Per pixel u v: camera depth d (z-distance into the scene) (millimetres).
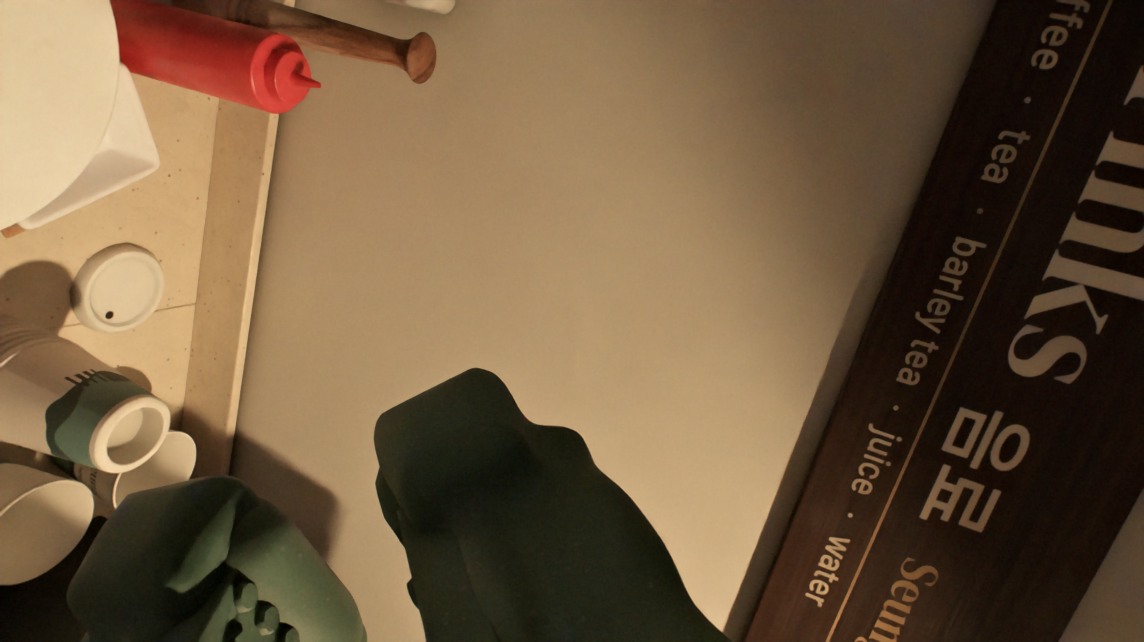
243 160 609
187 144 590
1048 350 439
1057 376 441
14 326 467
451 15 539
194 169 606
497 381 71
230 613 65
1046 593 466
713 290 513
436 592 56
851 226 474
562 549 57
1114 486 442
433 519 62
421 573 59
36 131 298
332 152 597
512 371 579
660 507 558
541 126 532
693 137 497
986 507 468
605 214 529
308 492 675
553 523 60
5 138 288
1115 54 401
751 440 524
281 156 614
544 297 557
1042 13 409
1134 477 437
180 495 68
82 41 304
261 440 683
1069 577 460
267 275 643
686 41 487
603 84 511
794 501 522
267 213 630
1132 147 406
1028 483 457
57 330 533
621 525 58
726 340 516
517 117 537
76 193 467
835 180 472
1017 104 421
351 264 611
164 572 62
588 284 543
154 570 62
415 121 566
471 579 56
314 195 610
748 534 539
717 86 486
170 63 458
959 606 486
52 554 499
